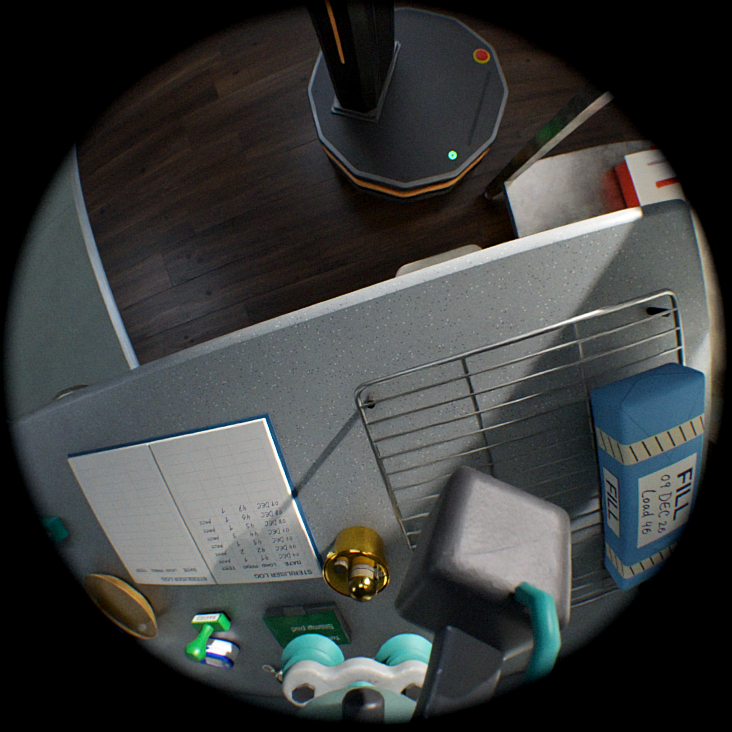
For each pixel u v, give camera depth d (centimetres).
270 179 110.8
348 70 61.6
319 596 37.6
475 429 30.9
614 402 22.8
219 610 40.1
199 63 102.0
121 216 118.0
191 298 123.2
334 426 32.1
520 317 28.2
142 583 39.6
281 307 121.0
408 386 30.5
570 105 47.4
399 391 30.7
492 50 73.8
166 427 33.9
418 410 28.0
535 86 95.6
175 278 121.9
